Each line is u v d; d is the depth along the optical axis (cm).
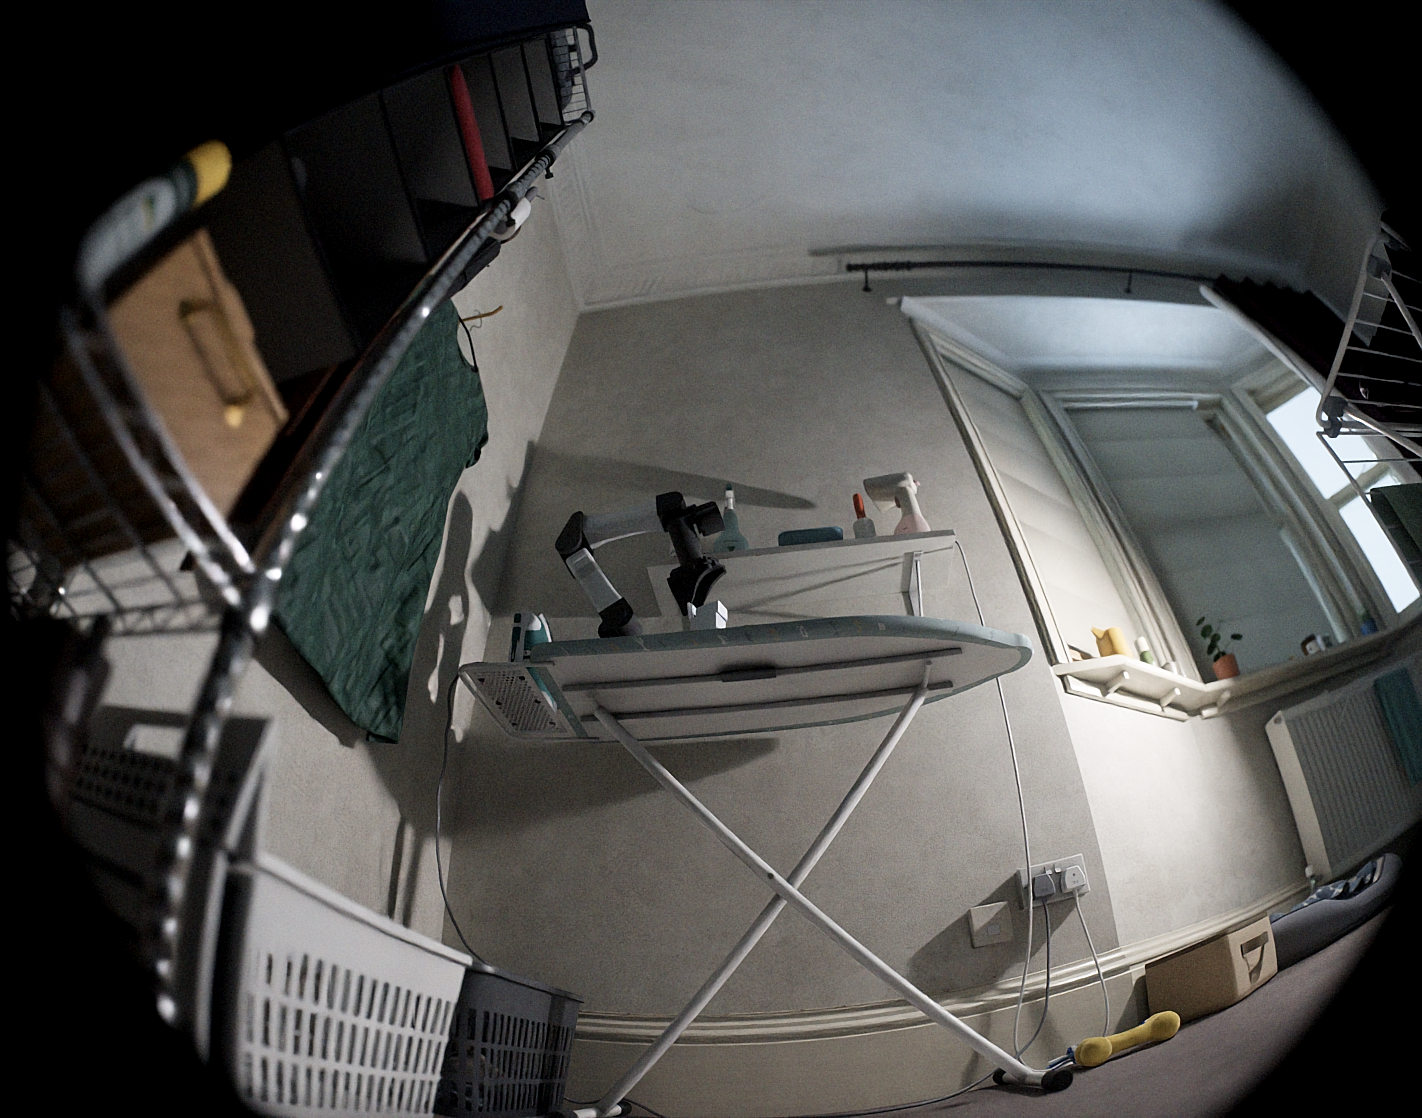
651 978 110.6
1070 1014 91.8
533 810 137.2
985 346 280.9
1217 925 115.1
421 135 67.0
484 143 85.3
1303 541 212.8
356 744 104.3
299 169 39.5
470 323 171.3
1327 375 194.4
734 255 284.1
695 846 129.2
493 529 182.8
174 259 25.4
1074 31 190.9
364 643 101.3
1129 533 220.1
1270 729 154.7
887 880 119.8
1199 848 132.5
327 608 90.7
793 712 136.7
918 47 208.1
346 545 98.8
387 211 57.8
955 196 261.7
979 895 114.5
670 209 266.4
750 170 254.1
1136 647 168.7
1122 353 280.8
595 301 292.4
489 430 184.1
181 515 30.5
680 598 145.4
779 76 221.0
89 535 30.8
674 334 265.4
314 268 43.4
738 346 253.1
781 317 265.9
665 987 109.1
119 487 28.2
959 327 274.3
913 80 220.3
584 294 289.8
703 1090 92.3
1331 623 195.2
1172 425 265.5
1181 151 226.6
